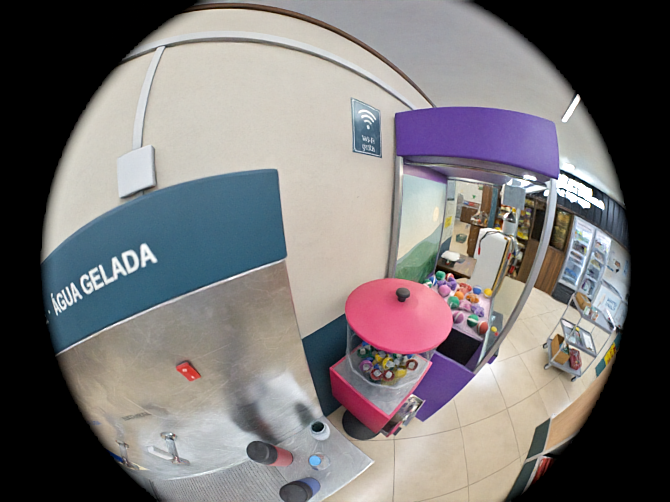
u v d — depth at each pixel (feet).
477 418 2.526
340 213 1.718
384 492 1.405
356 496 1.394
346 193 1.684
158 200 0.339
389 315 1.370
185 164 0.708
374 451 2.524
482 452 1.490
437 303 1.492
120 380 0.246
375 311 1.441
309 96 1.036
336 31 0.710
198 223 0.464
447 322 1.272
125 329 0.315
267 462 0.744
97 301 0.195
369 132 1.583
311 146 1.256
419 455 2.167
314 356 2.196
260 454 0.763
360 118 1.438
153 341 0.420
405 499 1.081
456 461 1.627
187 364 0.529
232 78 0.605
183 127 0.585
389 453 2.409
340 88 1.159
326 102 1.153
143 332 0.383
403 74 1.525
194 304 0.545
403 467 1.965
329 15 0.831
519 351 3.907
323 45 0.795
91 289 0.171
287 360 1.003
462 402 3.190
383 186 2.044
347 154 1.522
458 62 1.496
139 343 0.366
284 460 0.960
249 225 0.596
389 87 1.457
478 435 2.034
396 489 1.421
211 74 0.488
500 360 3.971
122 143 0.301
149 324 0.405
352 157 1.575
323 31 0.676
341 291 2.122
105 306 0.227
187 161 0.710
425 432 2.729
